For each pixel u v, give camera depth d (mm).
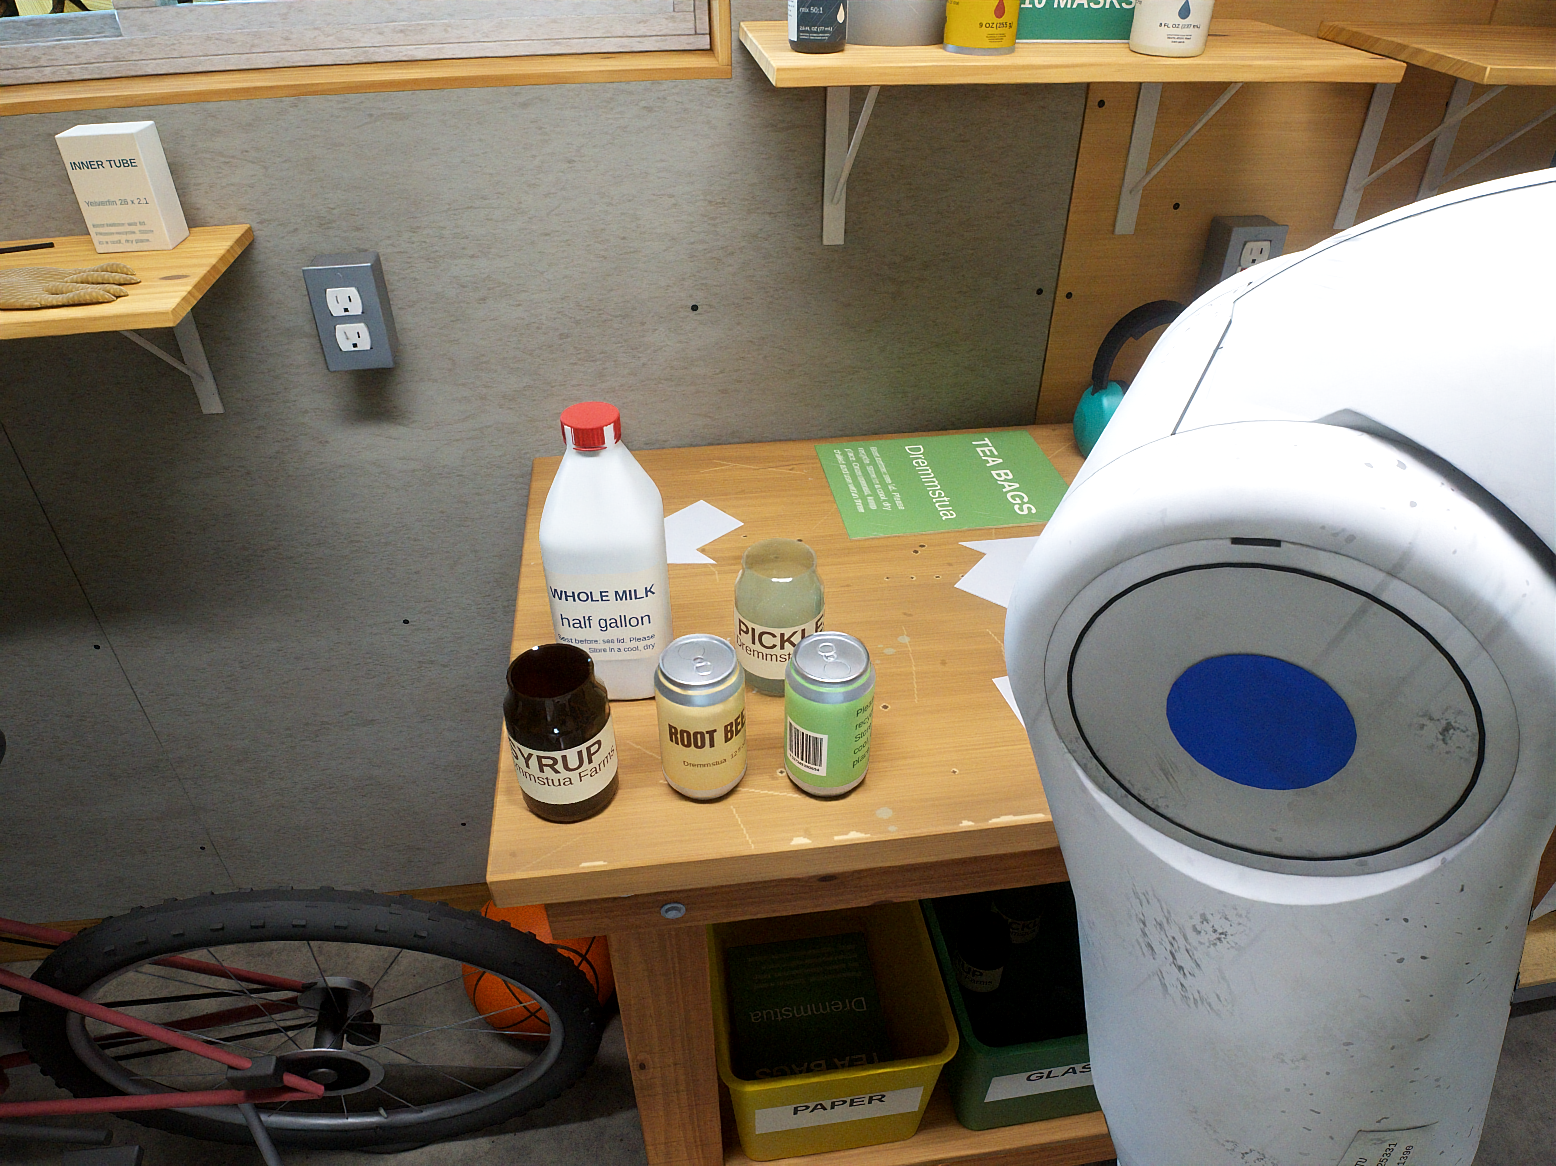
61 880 1547
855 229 1106
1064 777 196
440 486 1227
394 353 1087
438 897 1684
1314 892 177
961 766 805
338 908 994
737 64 991
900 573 1016
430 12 1014
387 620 1334
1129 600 166
